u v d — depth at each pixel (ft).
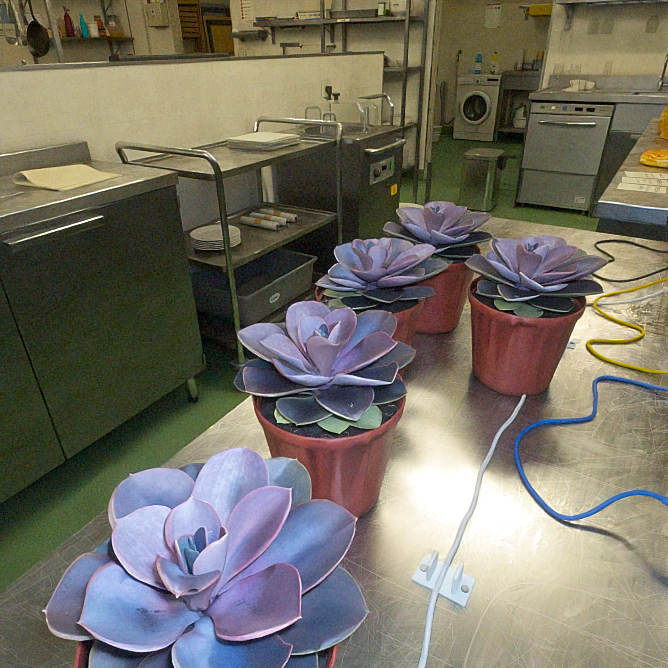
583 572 1.227
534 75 21.494
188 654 0.647
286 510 0.787
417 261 1.778
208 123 7.450
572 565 1.244
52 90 5.510
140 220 5.112
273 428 1.183
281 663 0.632
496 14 22.981
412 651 1.074
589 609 1.147
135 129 6.472
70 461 5.790
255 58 7.895
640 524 1.346
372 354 1.253
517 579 1.214
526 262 1.710
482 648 1.077
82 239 4.637
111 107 6.126
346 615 0.726
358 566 1.251
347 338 1.317
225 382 7.104
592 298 2.528
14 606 1.175
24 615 1.156
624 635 1.096
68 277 4.615
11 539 4.879
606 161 12.587
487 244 3.228
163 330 5.740
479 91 22.975
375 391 1.286
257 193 8.746
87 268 4.752
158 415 6.490
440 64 25.141
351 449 1.178
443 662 1.054
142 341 5.524
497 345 1.747
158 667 0.686
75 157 5.826
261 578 0.743
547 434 1.659
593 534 1.321
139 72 6.320
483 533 1.329
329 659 0.769
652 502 1.409
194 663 0.637
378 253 1.722
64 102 5.648
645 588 1.189
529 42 22.759
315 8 16.633
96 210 4.681
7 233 4.080
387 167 8.650
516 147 22.521
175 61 6.701
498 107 23.188
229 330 7.050
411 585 1.205
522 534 1.324
